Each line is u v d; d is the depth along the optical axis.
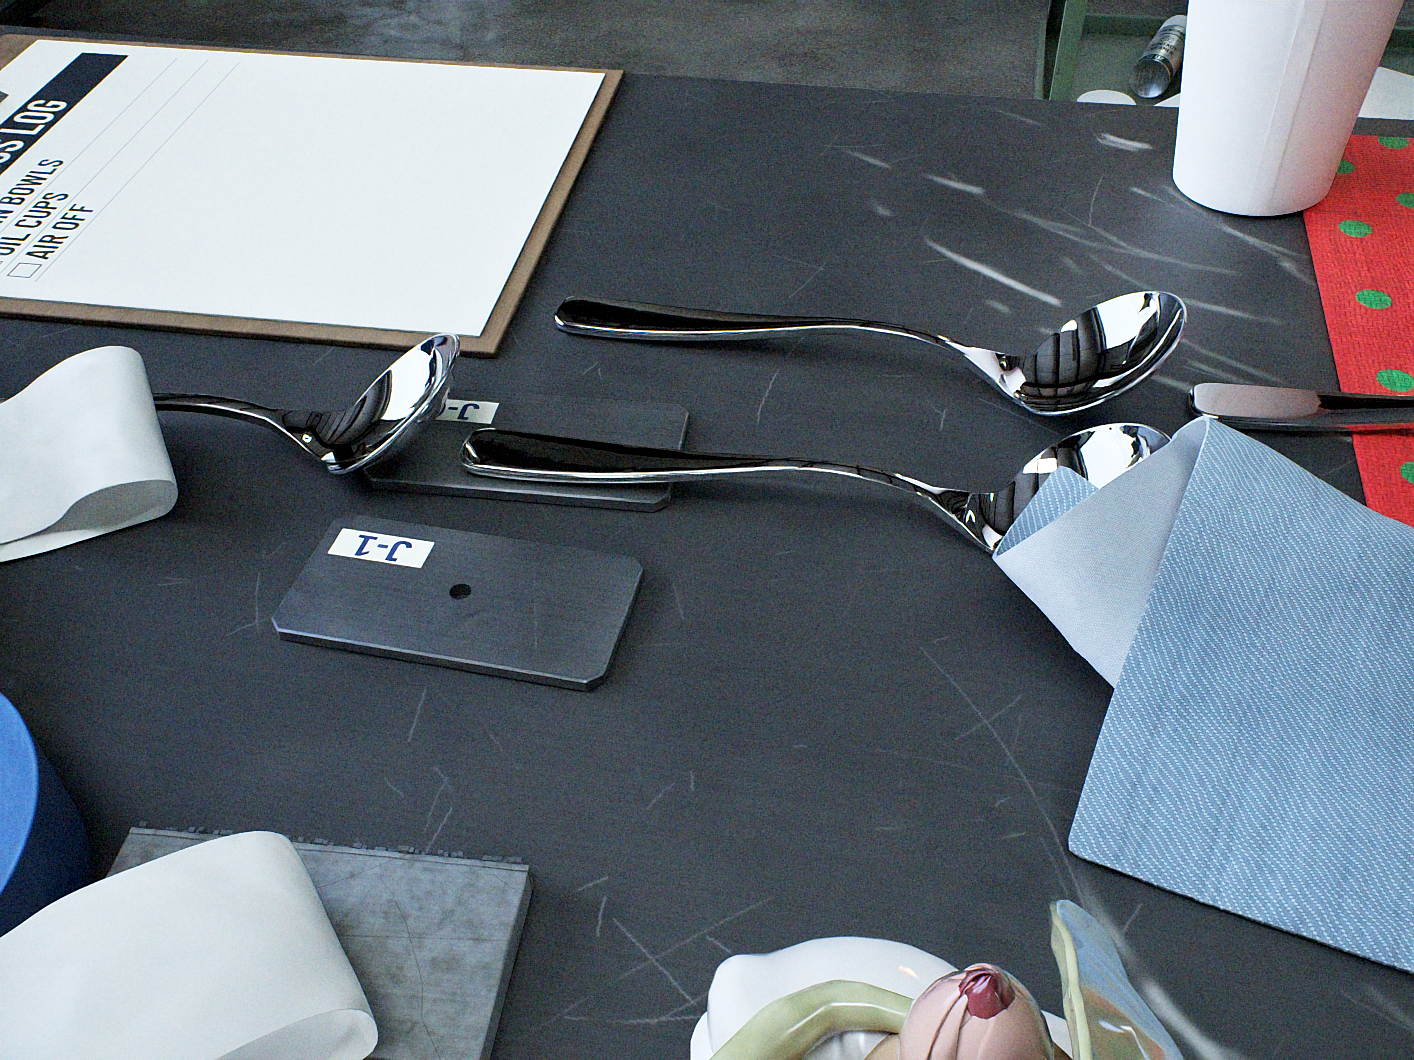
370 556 0.404
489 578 0.396
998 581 0.397
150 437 0.412
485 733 0.361
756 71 2.659
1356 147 0.571
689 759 0.353
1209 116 0.519
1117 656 0.350
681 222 0.547
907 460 0.437
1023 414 0.453
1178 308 0.436
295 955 0.273
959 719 0.360
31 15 2.587
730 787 0.346
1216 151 0.525
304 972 0.271
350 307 0.501
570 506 0.425
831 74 2.641
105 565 0.411
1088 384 0.455
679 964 0.311
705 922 0.319
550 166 0.574
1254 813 0.327
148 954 0.268
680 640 0.383
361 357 0.486
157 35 2.839
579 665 0.371
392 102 0.620
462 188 0.562
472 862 0.322
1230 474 0.375
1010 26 2.774
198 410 0.440
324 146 0.591
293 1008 0.264
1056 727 0.358
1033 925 0.316
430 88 0.630
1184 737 0.338
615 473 0.419
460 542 0.408
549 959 0.313
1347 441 0.438
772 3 2.890
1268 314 0.490
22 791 0.307
